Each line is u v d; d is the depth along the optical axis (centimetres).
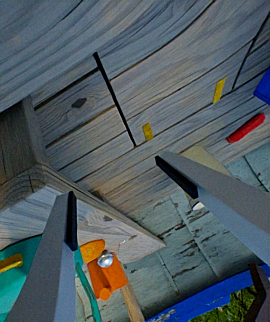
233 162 136.7
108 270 54.8
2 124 26.4
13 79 19.7
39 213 20.1
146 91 49.1
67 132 49.5
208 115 70.8
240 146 113.8
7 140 24.7
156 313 129.0
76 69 37.2
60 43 18.8
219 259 129.5
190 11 38.9
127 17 19.6
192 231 136.2
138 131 61.2
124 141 62.5
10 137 24.8
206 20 41.8
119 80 43.2
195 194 6.0
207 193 5.4
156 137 68.3
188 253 135.5
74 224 6.6
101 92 43.9
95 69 39.9
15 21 17.2
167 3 36.1
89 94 43.1
